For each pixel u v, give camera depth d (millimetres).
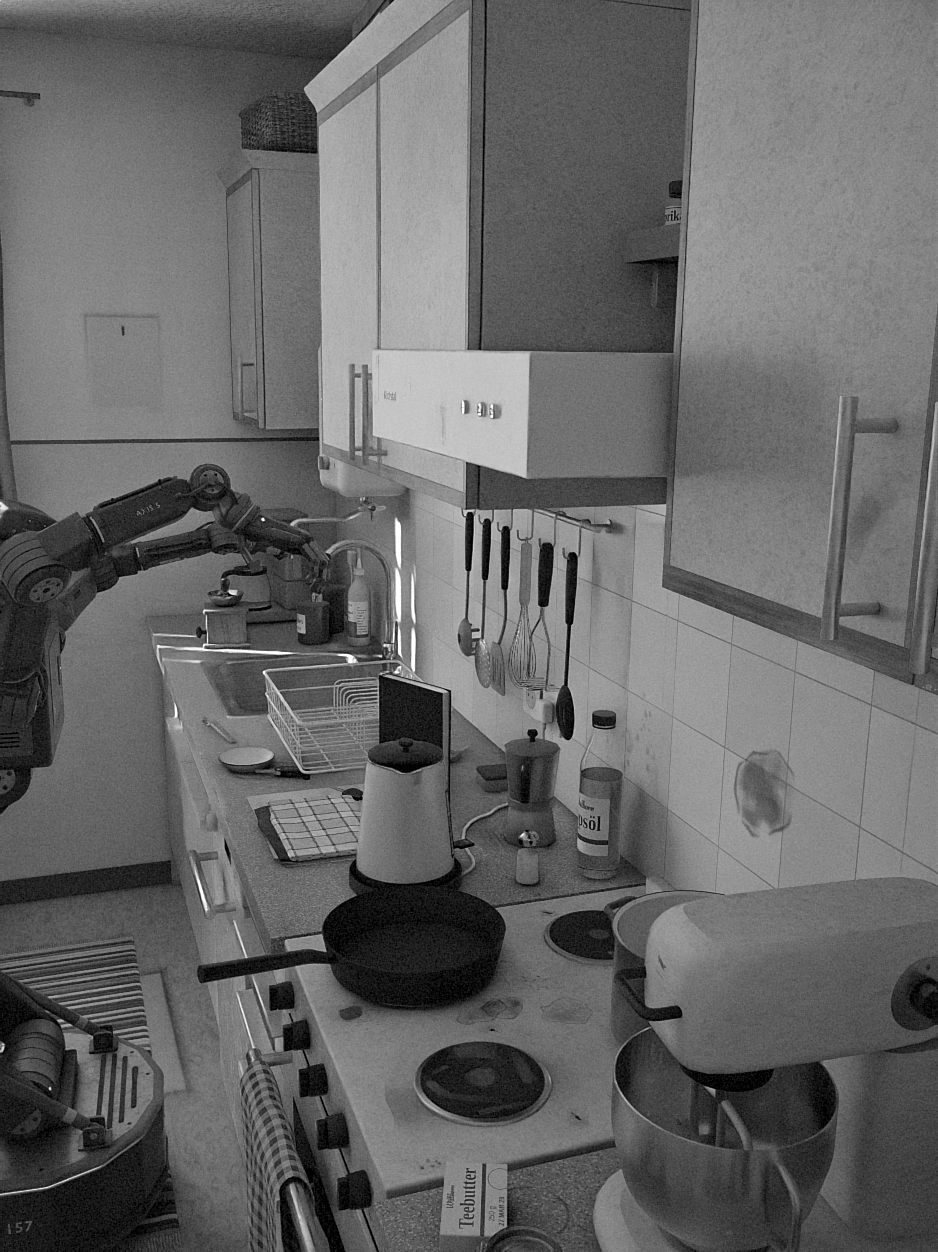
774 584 961
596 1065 1412
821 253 877
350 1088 1362
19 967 3381
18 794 2126
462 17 1555
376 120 1964
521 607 2198
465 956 1635
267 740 2567
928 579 731
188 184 3493
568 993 1569
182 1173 2558
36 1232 2179
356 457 2234
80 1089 2424
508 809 2066
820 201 874
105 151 3400
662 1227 1044
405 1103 1336
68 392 3507
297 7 3006
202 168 3496
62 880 3813
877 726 1352
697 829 1756
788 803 1529
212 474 1856
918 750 1289
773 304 938
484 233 1587
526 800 1962
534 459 1080
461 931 1705
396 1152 1254
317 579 1916
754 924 1029
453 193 1631
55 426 3516
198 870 2422
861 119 825
